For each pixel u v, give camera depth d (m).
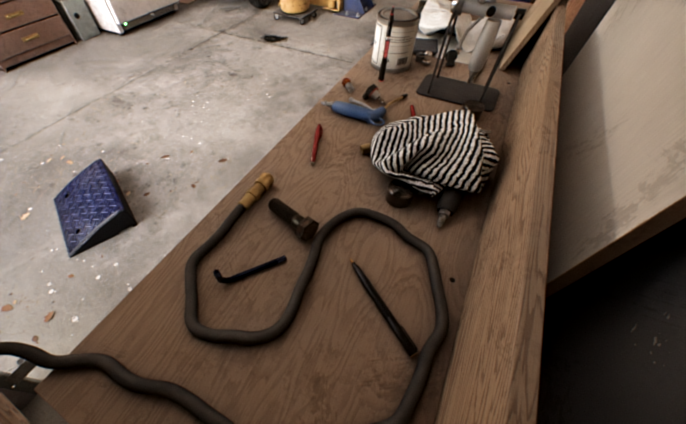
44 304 1.320
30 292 1.357
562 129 0.539
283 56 2.839
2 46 2.612
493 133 0.634
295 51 2.904
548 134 0.374
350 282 0.423
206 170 1.853
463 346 0.327
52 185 1.788
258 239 0.471
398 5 3.687
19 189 1.771
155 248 1.497
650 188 0.270
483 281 0.353
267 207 0.513
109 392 0.341
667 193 0.249
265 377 0.349
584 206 0.361
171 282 0.427
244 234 0.478
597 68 0.506
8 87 2.537
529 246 0.272
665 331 0.266
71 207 1.600
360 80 0.784
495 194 0.483
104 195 1.553
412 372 0.350
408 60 0.795
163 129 2.129
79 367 0.358
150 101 2.366
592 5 0.929
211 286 0.422
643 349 0.280
